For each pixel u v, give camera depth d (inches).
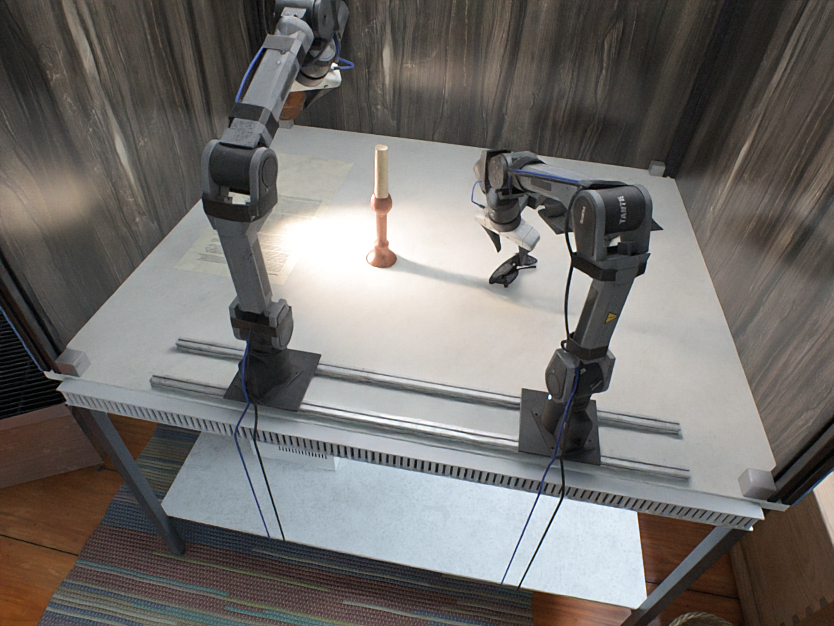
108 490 67.92
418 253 51.81
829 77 36.45
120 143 43.35
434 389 38.78
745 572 60.27
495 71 62.67
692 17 55.27
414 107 67.35
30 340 36.60
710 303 48.47
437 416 37.78
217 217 27.95
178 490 59.07
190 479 60.14
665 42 57.34
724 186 51.23
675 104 61.47
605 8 56.23
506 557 55.49
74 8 36.28
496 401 38.60
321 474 61.51
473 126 67.67
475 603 60.10
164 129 48.89
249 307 32.65
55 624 55.98
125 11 41.25
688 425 38.21
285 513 57.82
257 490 59.62
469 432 36.00
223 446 63.53
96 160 40.97
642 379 41.26
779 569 54.55
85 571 60.25
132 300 44.97
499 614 59.34
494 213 38.88
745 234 45.63
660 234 56.50
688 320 46.60
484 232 55.04
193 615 57.59
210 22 53.33
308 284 47.62
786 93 42.01
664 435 37.47
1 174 32.90
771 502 33.87
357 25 61.87
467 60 62.39
